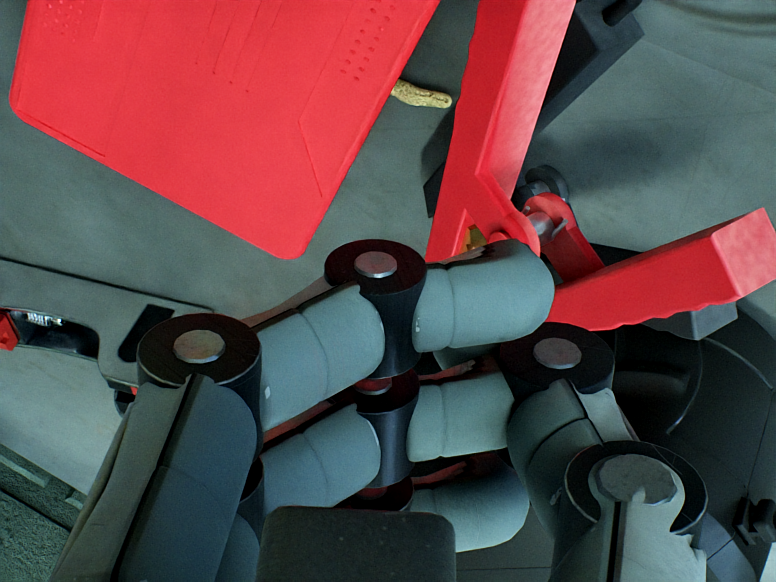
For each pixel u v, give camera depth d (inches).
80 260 19.74
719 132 13.37
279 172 13.82
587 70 12.35
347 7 11.95
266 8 12.28
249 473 6.79
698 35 12.63
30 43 13.72
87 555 5.32
